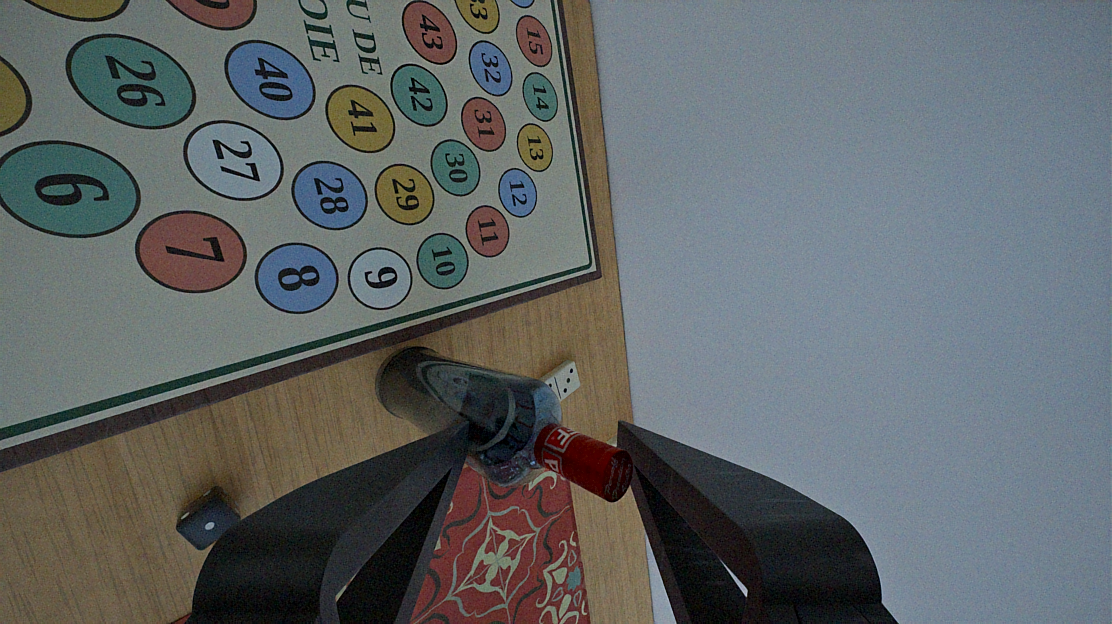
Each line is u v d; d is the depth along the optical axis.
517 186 0.268
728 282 0.284
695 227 0.295
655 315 0.336
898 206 0.208
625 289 0.355
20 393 0.131
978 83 0.180
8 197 0.129
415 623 0.231
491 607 0.267
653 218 0.320
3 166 0.128
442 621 0.243
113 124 0.144
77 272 0.139
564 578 0.314
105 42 0.142
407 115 0.217
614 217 0.349
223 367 0.166
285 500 0.074
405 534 0.101
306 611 0.059
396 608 0.086
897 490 0.231
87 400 0.141
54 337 0.136
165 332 0.154
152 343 0.152
